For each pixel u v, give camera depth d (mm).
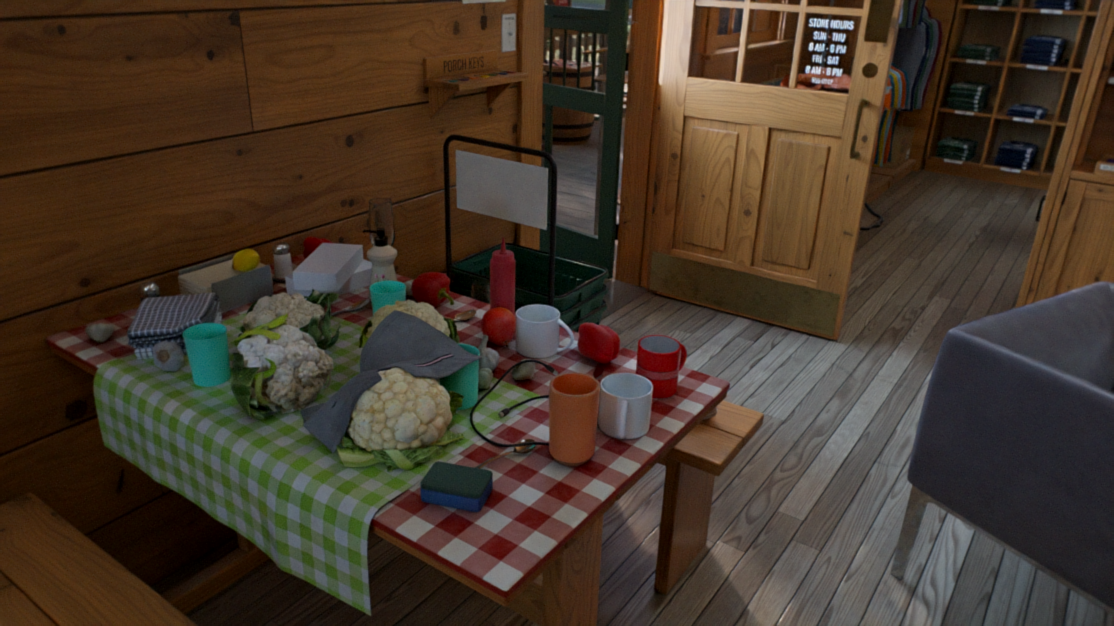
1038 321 1961
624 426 1329
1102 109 3131
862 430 2827
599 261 4041
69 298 1700
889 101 5076
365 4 2136
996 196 5730
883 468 2619
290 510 1259
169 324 1598
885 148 5447
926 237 4830
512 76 2492
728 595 2079
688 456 1867
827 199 3297
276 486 1270
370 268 1957
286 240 2121
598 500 1224
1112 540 1631
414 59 2329
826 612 2035
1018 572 2190
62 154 1616
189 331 1497
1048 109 5997
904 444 2753
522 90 2739
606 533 2287
